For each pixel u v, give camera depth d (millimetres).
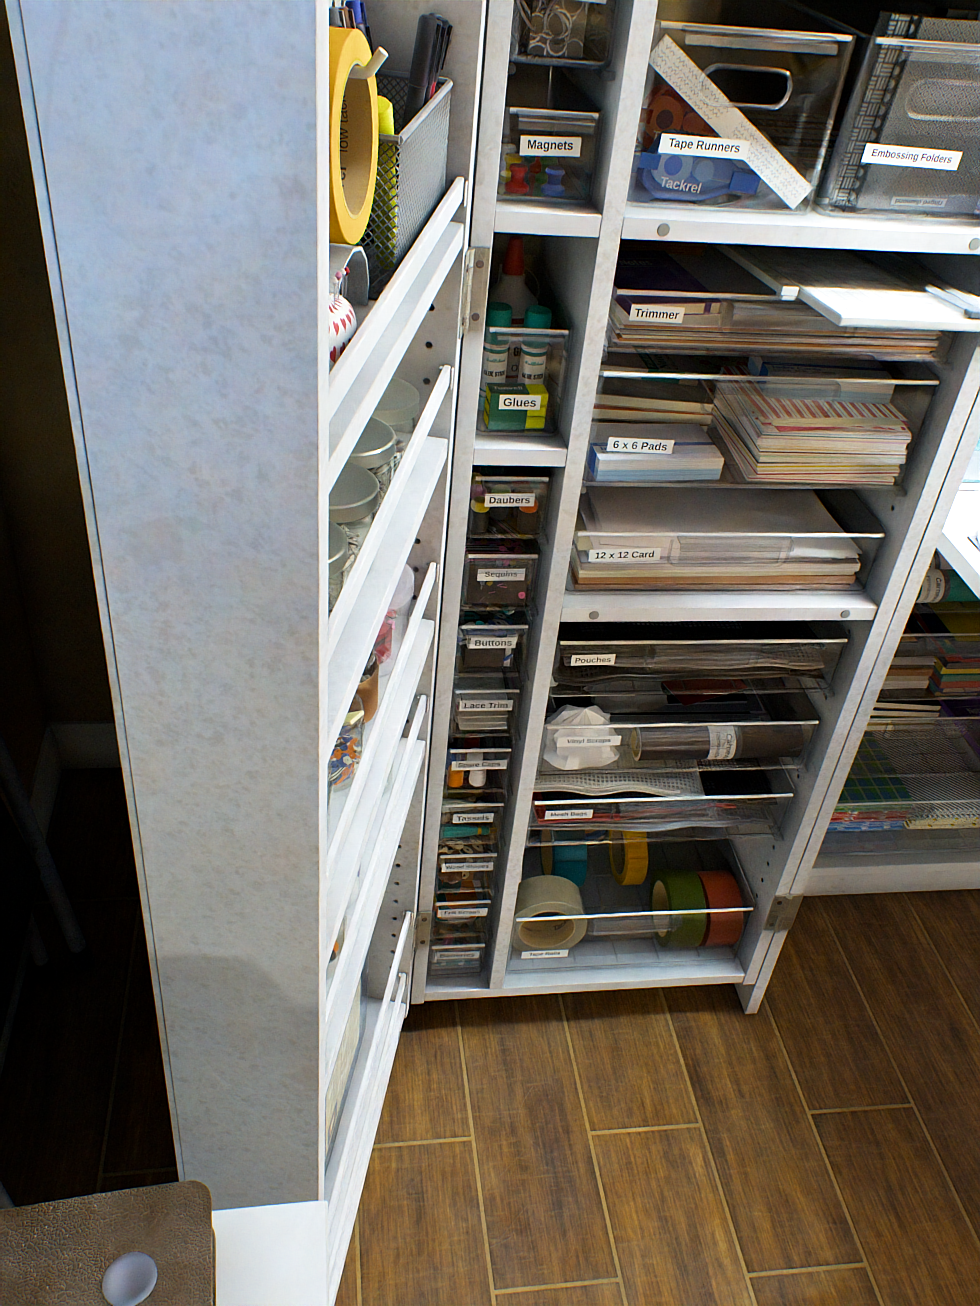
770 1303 1336
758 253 1096
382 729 897
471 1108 1493
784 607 1196
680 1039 1606
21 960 1467
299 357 500
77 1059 1499
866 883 1842
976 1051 1638
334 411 562
